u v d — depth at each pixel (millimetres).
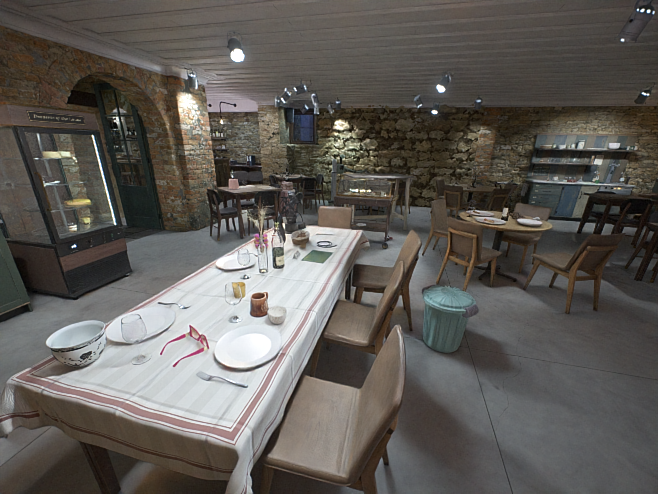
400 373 946
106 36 3258
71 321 2570
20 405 992
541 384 2000
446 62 3917
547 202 6752
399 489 1364
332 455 1067
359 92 6296
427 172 7701
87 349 1021
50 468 1415
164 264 3824
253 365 1050
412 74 4591
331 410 1252
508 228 3094
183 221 5159
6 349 2209
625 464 1498
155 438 866
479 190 5995
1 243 2429
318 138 8118
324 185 8501
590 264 2838
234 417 869
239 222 4827
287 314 1413
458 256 3997
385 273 2635
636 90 5414
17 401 988
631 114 6262
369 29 2889
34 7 2619
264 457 1044
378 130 7640
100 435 952
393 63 4035
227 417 870
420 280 3541
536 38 3059
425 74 4571
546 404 1843
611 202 4980
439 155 7475
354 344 1708
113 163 5082
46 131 2487
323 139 8036
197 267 3757
